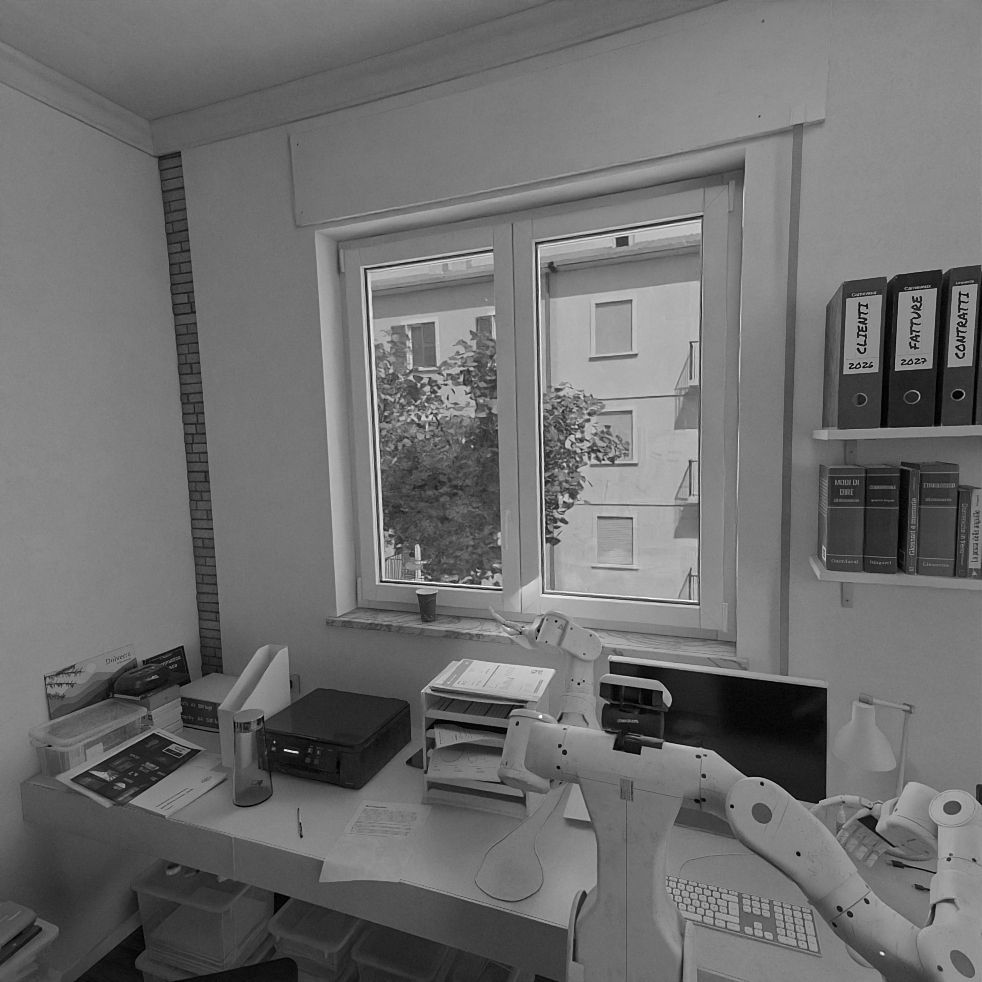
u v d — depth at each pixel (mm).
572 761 1162
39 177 2030
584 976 1146
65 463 2099
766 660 1765
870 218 1569
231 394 2397
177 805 1803
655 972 1096
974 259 1502
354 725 1958
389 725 2001
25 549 1989
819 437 1519
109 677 2239
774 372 1681
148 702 2163
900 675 1647
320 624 2352
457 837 1627
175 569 2501
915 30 1504
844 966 1231
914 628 1624
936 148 1509
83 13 1761
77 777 1888
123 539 2292
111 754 2012
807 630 1717
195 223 2373
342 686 2342
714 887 1413
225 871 1692
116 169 2269
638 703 1172
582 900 1248
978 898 967
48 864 2081
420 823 1689
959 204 1503
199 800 1842
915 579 1422
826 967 1228
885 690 1663
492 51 1856
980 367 1298
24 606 1989
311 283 2207
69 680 2114
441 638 2158
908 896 1407
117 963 2227
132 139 2311
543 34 1795
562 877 1473
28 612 2000
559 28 1777
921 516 1424
